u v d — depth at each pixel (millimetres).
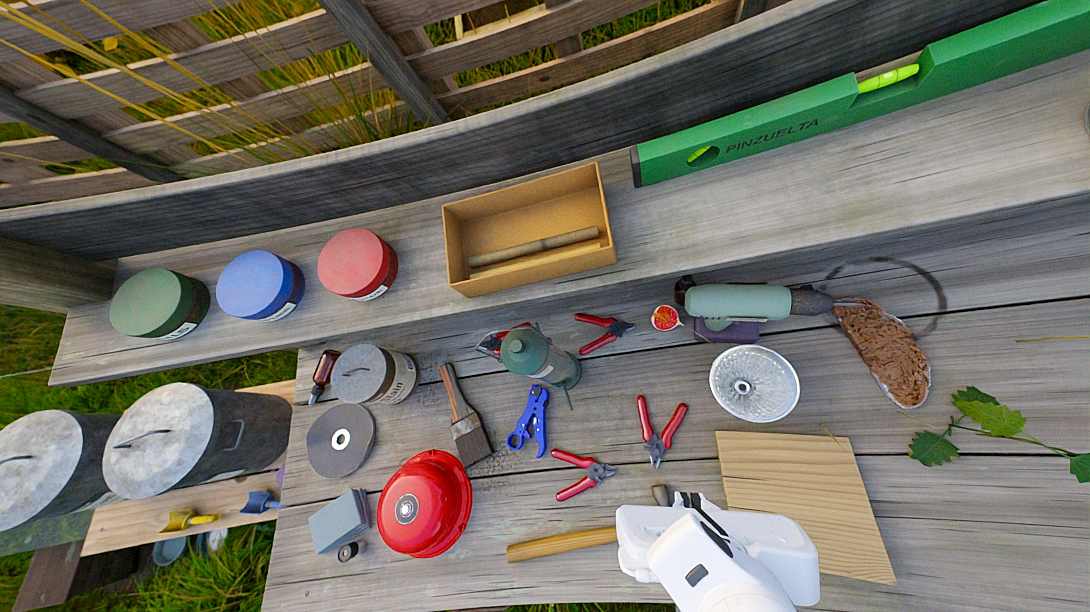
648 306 849
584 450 811
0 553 1794
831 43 431
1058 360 692
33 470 1238
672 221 502
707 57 418
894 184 454
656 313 813
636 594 737
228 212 582
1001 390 695
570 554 775
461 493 838
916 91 450
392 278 578
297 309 610
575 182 521
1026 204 430
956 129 454
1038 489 663
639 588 737
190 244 652
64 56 2901
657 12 1980
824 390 740
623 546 496
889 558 676
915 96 456
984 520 666
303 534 917
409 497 799
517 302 532
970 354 712
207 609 1748
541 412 831
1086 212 730
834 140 479
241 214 587
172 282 624
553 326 890
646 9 2032
